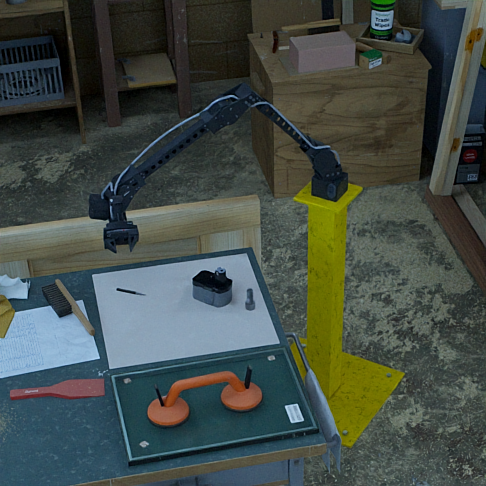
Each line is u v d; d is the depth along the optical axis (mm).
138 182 3464
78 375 3168
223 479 3049
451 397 4394
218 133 5928
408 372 4504
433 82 5530
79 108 5721
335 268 3964
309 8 6087
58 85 5857
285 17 6086
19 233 3657
